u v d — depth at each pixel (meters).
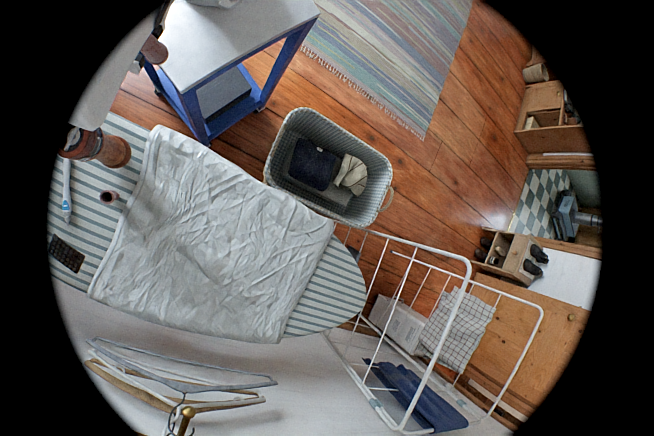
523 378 1.623
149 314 0.500
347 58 1.458
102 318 0.633
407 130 1.727
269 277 0.599
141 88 1.066
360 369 1.118
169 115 1.144
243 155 1.322
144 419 0.415
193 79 0.449
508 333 1.865
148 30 0.155
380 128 1.636
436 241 2.021
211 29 0.442
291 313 0.641
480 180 2.140
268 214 0.573
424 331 1.286
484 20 1.911
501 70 2.077
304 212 0.605
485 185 2.181
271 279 0.602
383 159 0.933
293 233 0.605
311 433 0.608
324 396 0.801
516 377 1.674
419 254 1.965
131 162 0.447
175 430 0.434
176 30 0.416
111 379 0.403
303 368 0.923
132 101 1.061
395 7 1.528
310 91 1.409
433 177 1.896
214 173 0.509
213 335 0.565
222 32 0.452
